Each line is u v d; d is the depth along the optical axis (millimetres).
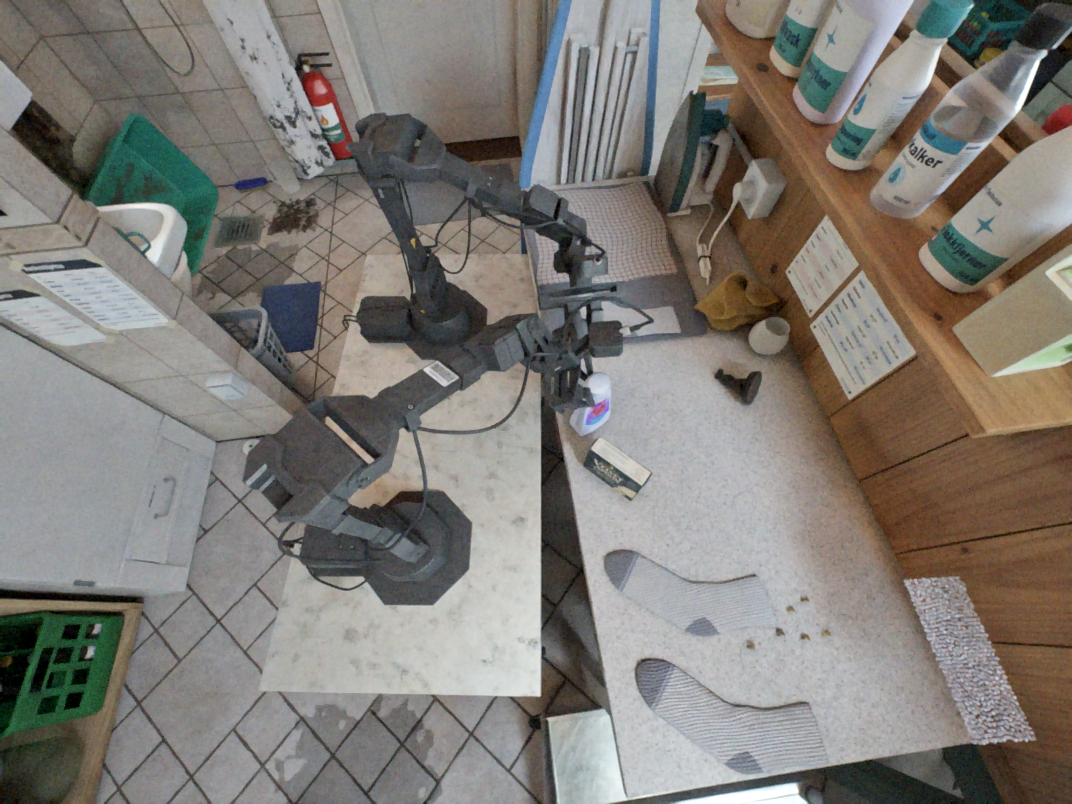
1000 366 434
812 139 632
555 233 714
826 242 778
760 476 783
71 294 1033
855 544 726
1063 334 382
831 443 809
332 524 458
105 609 1368
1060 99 1662
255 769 1319
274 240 2359
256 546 1621
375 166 606
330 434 397
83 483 1226
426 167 610
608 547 732
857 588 695
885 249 530
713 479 782
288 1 1882
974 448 571
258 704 1394
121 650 1403
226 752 1339
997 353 435
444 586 744
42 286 1002
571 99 948
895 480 698
